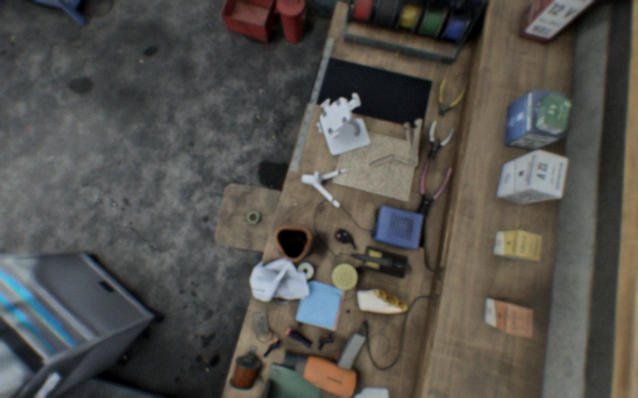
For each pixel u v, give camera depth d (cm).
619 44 51.1
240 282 176.4
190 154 192.6
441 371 49.0
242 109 198.9
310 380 86.3
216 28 211.6
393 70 113.5
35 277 131.1
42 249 180.5
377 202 103.2
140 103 199.9
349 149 106.1
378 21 108.3
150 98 200.6
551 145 56.9
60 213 185.0
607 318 41.4
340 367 87.9
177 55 207.2
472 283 51.8
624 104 47.2
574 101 58.1
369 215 102.3
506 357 49.4
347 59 114.5
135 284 176.3
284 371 91.4
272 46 208.5
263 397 80.0
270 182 188.6
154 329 171.3
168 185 188.5
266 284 88.0
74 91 201.7
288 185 104.5
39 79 203.7
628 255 24.4
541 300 51.2
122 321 145.0
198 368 167.1
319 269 98.7
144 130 196.0
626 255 24.5
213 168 190.7
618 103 48.4
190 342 169.8
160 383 165.6
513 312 45.1
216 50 208.0
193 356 168.4
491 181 55.5
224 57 206.8
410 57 114.6
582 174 51.8
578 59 60.0
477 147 56.9
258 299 96.8
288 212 102.6
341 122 86.2
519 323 44.8
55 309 123.4
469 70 113.0
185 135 195.2
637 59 28.1
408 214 92.8
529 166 48.2
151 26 212.0
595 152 50.3
